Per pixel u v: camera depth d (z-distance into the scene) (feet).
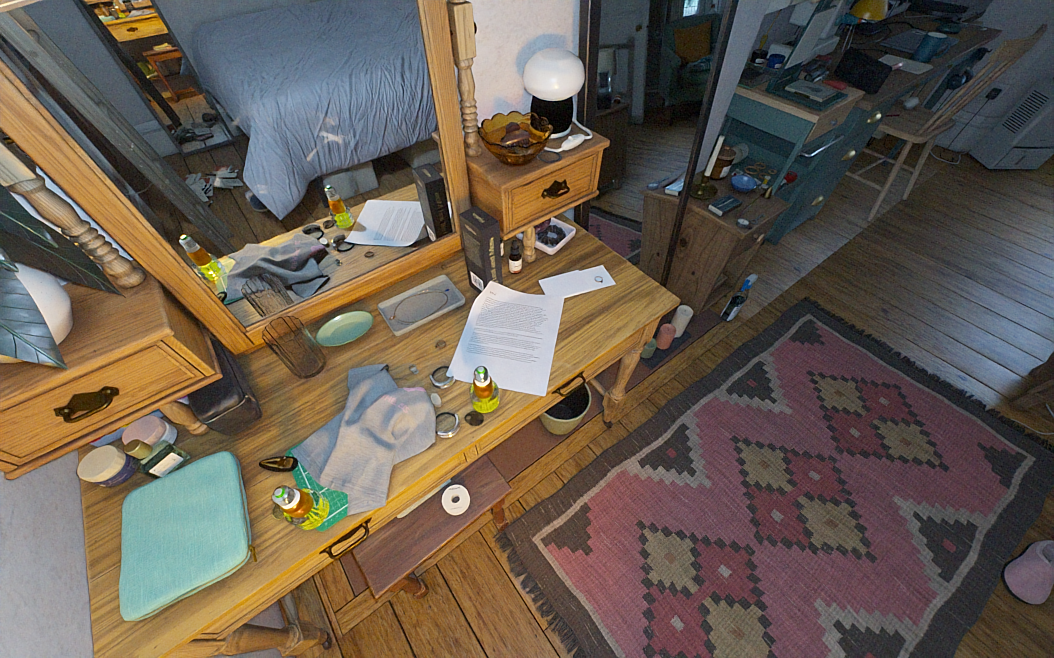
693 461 4.784
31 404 1.741
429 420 2.502
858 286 6.550
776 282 6.617
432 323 3.053
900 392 5.314
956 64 6.812
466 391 2.687
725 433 4.995
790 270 6.788
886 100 5.384
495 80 2.866
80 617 2.087
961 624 3.800
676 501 4.508
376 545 2.952
